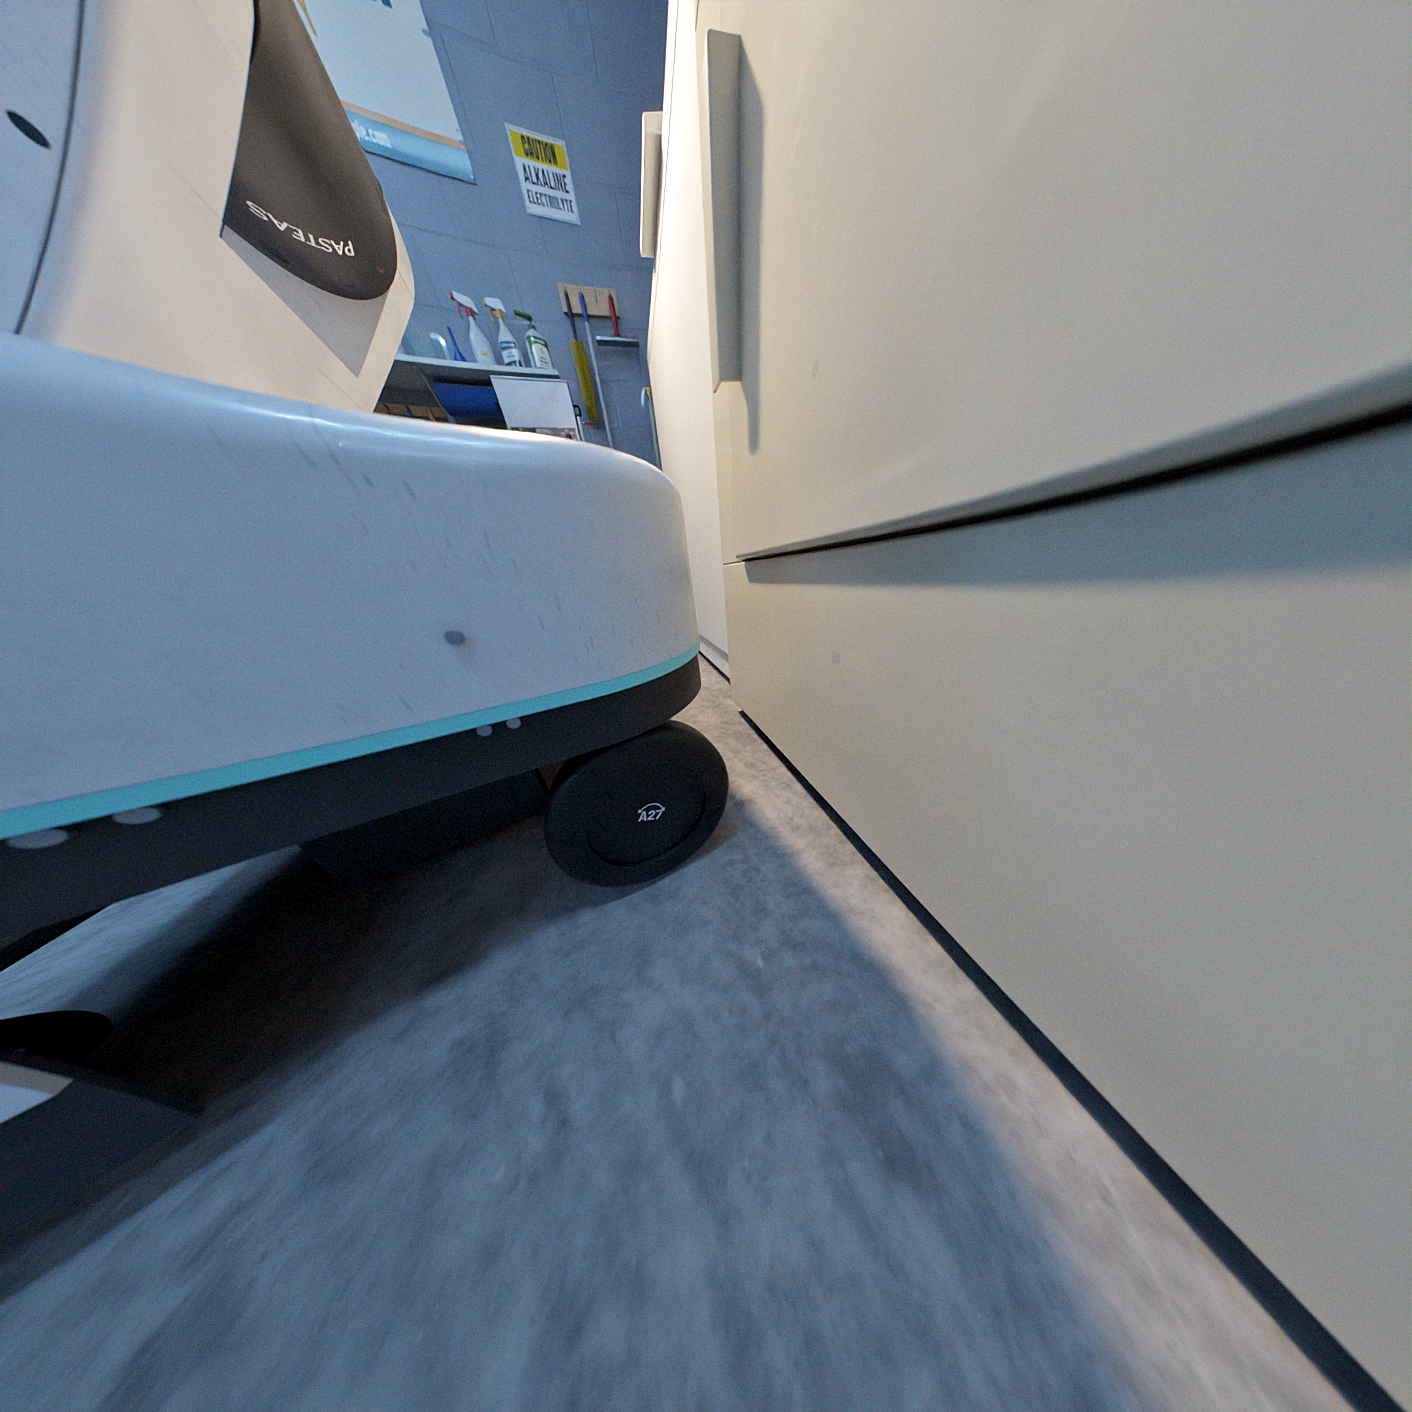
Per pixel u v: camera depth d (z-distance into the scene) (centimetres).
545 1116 19.6
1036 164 12.2
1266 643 10.1
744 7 25.6
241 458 12.0
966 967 23.4
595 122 161.0
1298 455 9.5
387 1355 15.9
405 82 149.3
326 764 15.9
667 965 25.0
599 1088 20.1
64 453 11.1
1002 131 12.9
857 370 19.1
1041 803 15.3
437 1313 16.2
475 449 14.1
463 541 14.7
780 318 25.2
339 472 12.8
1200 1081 13.7
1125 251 10.6
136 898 40.4
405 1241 17.6
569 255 170.2
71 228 18.6
